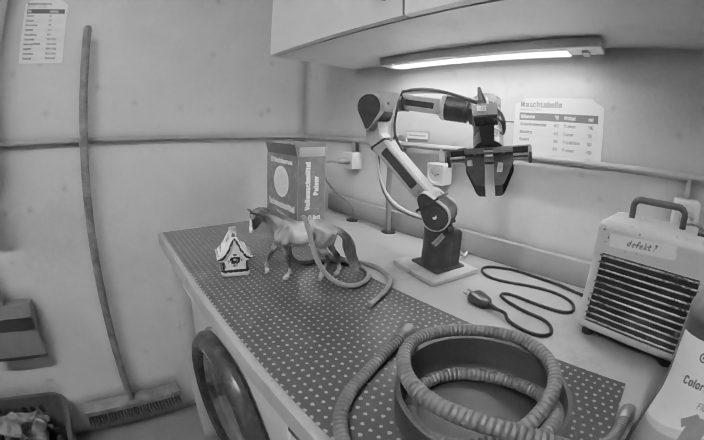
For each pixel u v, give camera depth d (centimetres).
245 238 89.4
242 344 44.2
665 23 34.8
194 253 76.0
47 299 83.4
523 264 71.5
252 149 128.1
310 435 29.5
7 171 73.1
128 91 95.6
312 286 63.7
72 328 89.1
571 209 64.1
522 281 65.9
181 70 105.9
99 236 94.7
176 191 110.9
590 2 36.6
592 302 42.8
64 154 84.9
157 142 104.4
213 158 118.4
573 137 62.7
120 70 92.7
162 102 103.5
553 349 41.6
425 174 95.3
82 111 82.4
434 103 68.2
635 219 41.8
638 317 35.6
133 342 104.2
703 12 26.3
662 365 31.4
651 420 18.2
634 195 53.2
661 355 31.4
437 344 37.3
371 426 30.2
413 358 35.0
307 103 138.9
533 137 70.0
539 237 70.1
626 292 37.9
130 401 97.3
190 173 113.4
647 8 32.5
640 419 20.0
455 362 37.9
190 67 107.8
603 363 36.0
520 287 63.1
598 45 49.0
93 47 85.7
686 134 43.9
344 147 122.4
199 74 110.3
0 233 72.4
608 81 55.6
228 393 62.4
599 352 38.7
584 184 61.6
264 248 82.9
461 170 86.0
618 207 55.9
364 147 114.2
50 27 75.2
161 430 102.9
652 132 49.5
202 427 102.6
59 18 76.5
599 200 59.1
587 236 61.3
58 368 84.8
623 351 37.5
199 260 72.2
